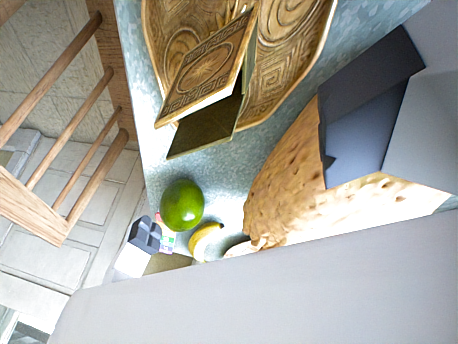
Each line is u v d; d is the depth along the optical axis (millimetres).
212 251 396
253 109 127
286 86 110
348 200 89
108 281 82
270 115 123
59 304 784
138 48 121
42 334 3245
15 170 981
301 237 115
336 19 87
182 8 95
